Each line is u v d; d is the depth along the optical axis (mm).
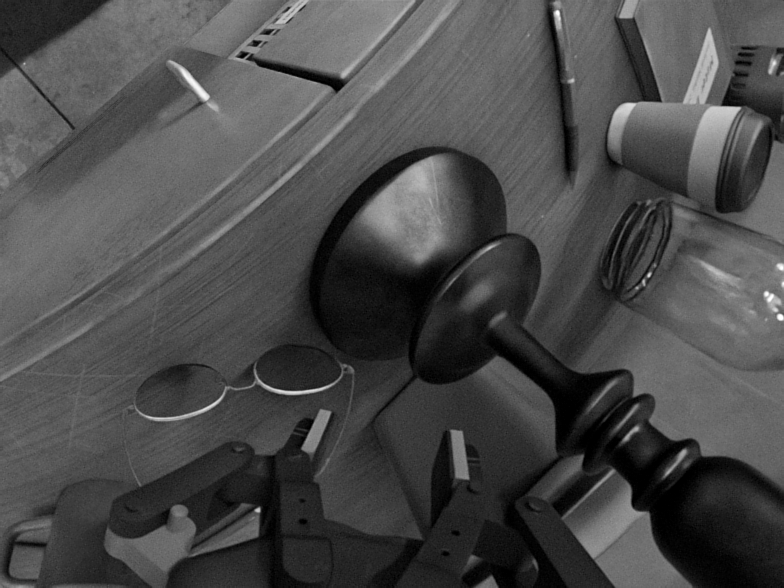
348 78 211
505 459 95
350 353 175
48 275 292
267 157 218
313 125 201
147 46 980
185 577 53
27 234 440
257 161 219
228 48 862
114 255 245
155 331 199
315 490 73
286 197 188
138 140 437
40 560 232
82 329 202
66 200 446
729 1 133
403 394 185
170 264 197
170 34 973
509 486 82
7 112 1018
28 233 441
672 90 139
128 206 299
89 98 1000
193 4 963
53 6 988
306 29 314
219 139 277
